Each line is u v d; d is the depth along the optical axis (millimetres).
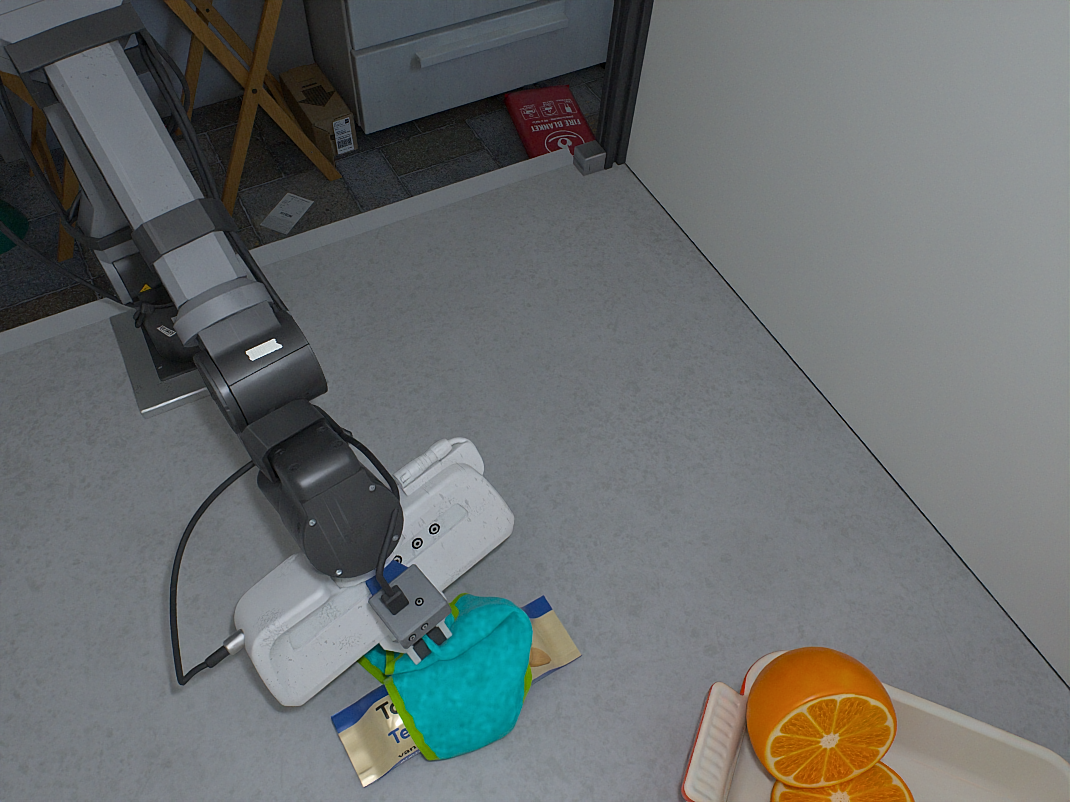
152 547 728
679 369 863
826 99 697
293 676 545
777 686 563
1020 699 693
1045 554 670
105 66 457
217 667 675
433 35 2052
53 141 2118
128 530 735
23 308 1851
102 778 625
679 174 936
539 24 2154
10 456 769
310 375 479
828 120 704
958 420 701
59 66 448
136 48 508
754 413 838
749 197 840
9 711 647
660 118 927
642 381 852
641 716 671
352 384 832
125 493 755
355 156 2176
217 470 772
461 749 622
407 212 971
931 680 699
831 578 745
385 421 811
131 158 459
